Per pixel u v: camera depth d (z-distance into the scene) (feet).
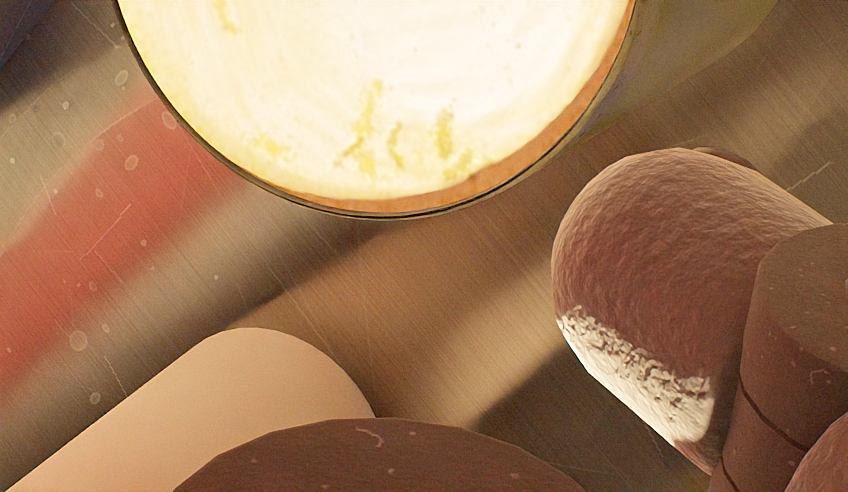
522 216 1.060
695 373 0.424
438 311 1.106
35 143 1.216
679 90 0.992
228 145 0.731
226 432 1.023
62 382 1.268
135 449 0.981
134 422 1.013
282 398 1.073
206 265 1.177
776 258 0.416
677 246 0.437
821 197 0.971
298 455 0.260
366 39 0.689
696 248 0.433
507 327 1.086
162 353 1.216
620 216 0.453
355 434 0.266
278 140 0.721
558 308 0.474
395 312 1.120
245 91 0.722
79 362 1.255
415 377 1.127
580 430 1.084
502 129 0.674
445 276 1.096
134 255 1.203
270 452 0.260
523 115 0.668
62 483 0.939
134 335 1.223
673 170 0.456
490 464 0.262
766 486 0.406
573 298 0.462
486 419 1.112
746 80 0.971
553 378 1.082
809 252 0.419
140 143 1.173
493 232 1.072
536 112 0.666
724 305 0.420
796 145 0.969
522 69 0.663
